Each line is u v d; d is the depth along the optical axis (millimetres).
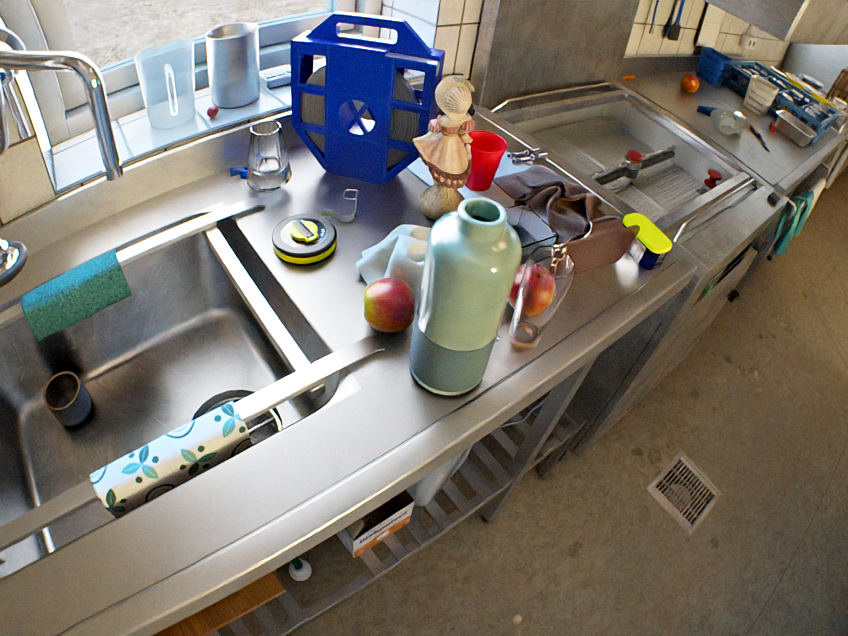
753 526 1408
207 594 429
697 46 1638
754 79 1506
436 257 482
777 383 1830
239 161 892
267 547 468
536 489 1458
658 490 1485
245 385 870
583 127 1422
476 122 1091
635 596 1255
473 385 621
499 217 478
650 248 799
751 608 1218
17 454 684
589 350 684
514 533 1364
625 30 1255
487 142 887
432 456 558
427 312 538
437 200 821
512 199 902
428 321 544
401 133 808
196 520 487
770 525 1410
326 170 895
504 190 914
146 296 830
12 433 704
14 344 676
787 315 2124
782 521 1420
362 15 687
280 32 997
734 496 1481
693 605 1233
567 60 1209
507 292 511
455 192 825
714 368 1841
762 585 1267
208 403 850
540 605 1231
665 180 1292
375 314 637
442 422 586
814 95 1838
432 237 489
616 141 1397
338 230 801
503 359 674
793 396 1794
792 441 1645
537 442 994
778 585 1265
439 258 479
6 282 468
